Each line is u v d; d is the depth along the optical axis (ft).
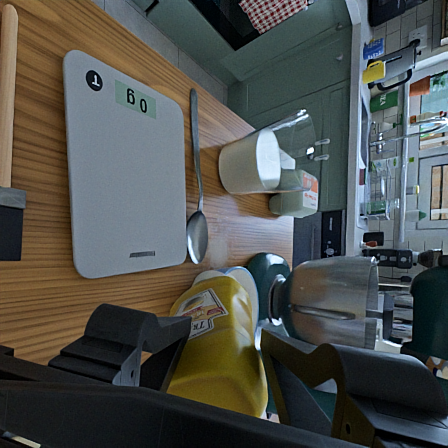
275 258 1.739
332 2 4.416
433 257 4.857
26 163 0.712
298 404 0.307
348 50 4.883
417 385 0.187
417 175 5.755
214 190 1.383
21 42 0.695
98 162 0.807
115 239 0.860
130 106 0.889
